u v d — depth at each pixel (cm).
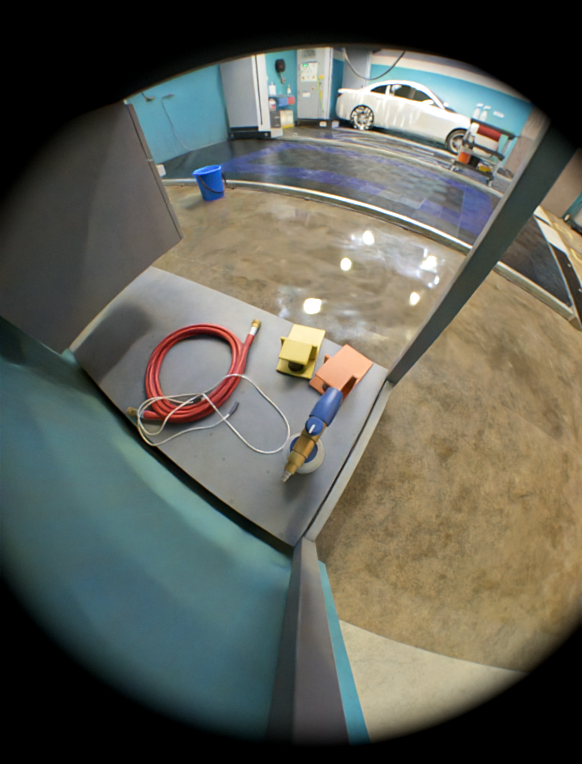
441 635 44.8
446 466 69.6
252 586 28.9
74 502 19.5
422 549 58.3
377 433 74.8
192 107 228.7
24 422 22.1
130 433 61.6
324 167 195.6
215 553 32.8
